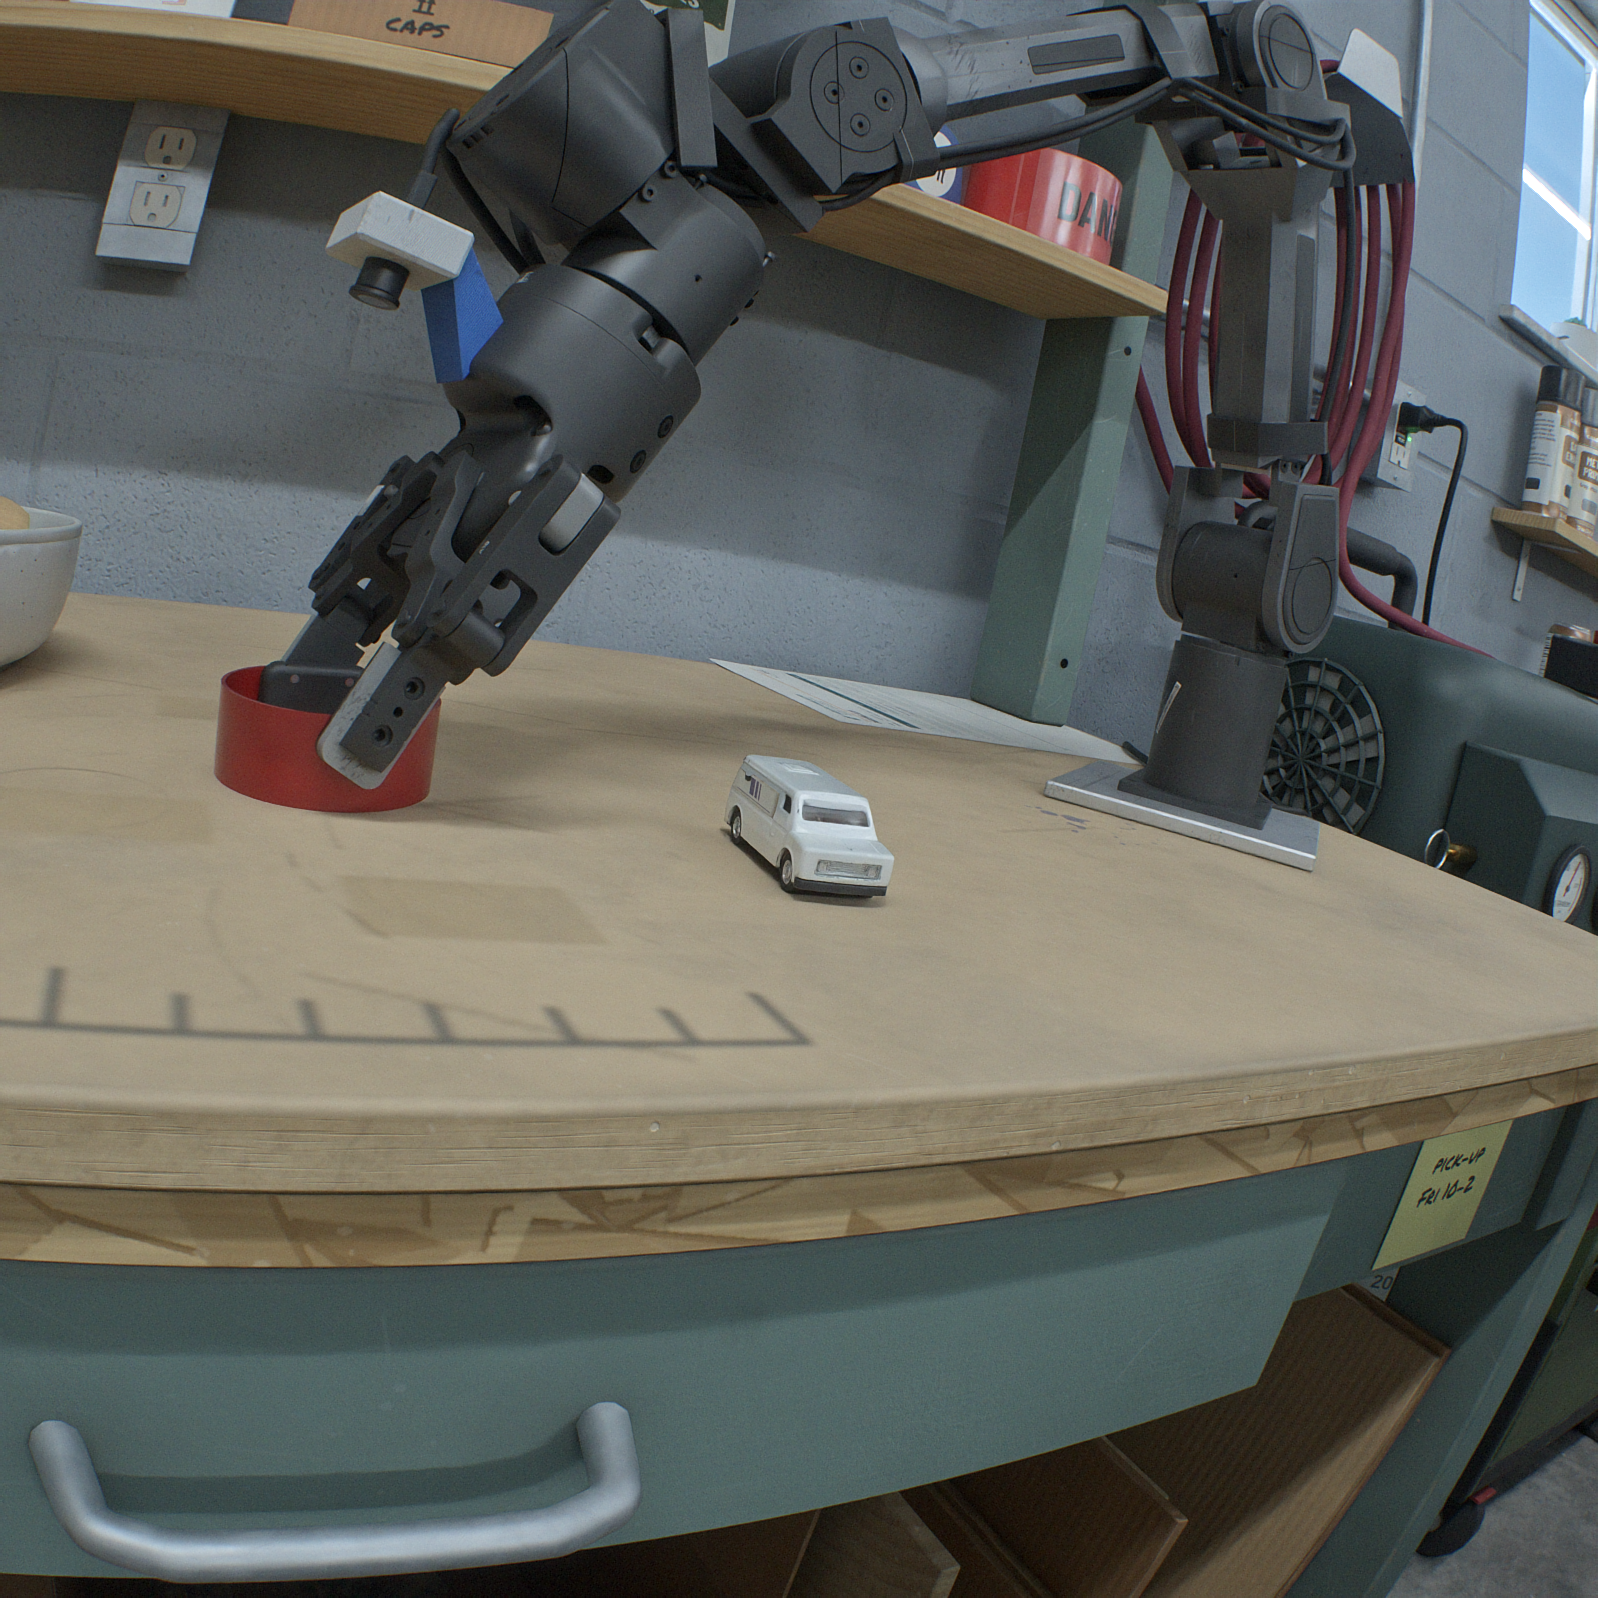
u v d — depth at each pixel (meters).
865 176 0.447
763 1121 0.235
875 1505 0.530
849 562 0.991
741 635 0.968
